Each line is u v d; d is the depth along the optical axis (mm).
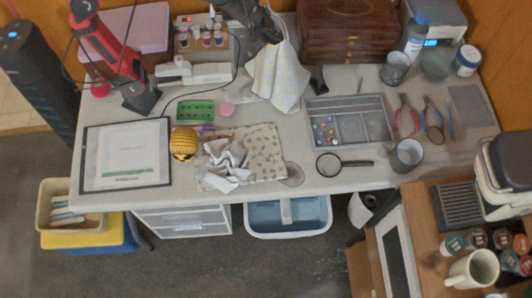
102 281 1496
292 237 1538
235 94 1021
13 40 888
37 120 1833
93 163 933
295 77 963
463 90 1071
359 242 1489
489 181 586
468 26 1146
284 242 1603
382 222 1099
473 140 998
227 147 914
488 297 695
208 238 1601
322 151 972
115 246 1403
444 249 777
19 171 1702
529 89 886
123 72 841
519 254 750
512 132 610
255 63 989
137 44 956
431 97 1056
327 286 1524
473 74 1103
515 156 588
